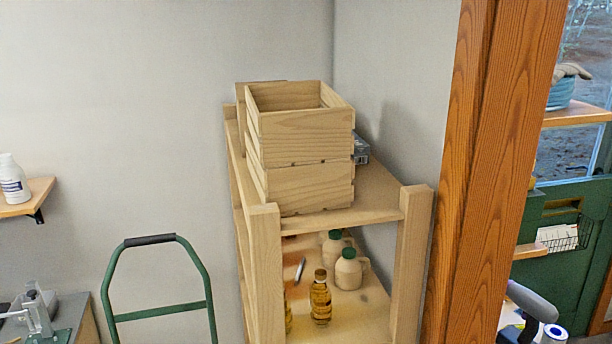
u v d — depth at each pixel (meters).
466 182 0.824
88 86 1.434
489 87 0.746
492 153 0.803
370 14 1.202
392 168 1.169
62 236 1.619
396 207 0.934
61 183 1.541
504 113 0.774
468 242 0.878
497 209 0.860
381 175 1.082
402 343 1.055
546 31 0.728
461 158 0.810
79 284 1.714
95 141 1.510
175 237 1.511
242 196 1.019
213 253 1.797
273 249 0.861
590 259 2.360
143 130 1.532
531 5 0.703
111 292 1.761
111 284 1.746
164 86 1.489
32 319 1.546
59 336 1.497
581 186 2.119
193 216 1.709
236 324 1.973
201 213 1.712
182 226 1.715
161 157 1.585
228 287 1.882
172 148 1.581
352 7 1.333
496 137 0.791
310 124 0.840
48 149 1.485
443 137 0.897
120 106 1.482
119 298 1.780
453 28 0.819
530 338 1.305
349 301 1.183
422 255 0.957
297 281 1.252
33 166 1.496
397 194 0.989
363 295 1.204
